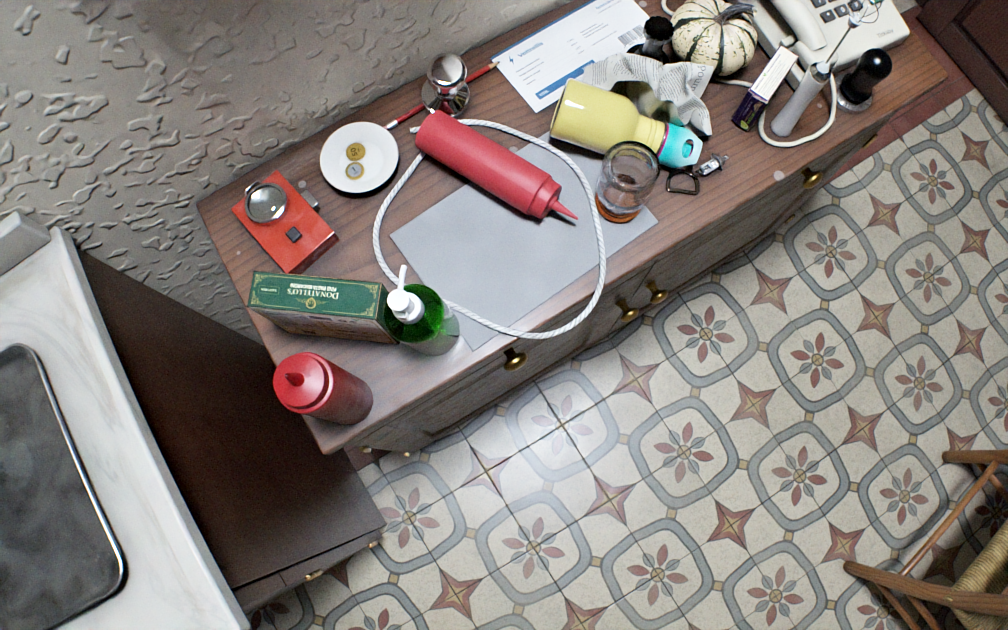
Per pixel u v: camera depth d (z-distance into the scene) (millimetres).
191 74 612
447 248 779
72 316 641
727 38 769
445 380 747
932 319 1578
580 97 739
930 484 1482
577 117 742
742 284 1600
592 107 740
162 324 872
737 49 773
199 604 576
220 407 916
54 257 656
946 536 1451
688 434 1517
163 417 720
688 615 1422
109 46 520
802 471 1495
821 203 1650
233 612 581
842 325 1576
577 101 739
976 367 1548
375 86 808
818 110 826
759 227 1297
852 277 1604
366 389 715
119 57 538
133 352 735
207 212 794
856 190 1659
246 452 913
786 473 1494
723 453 1507
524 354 838
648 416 1528
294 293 636
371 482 1494
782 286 1599
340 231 787
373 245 779
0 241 606
